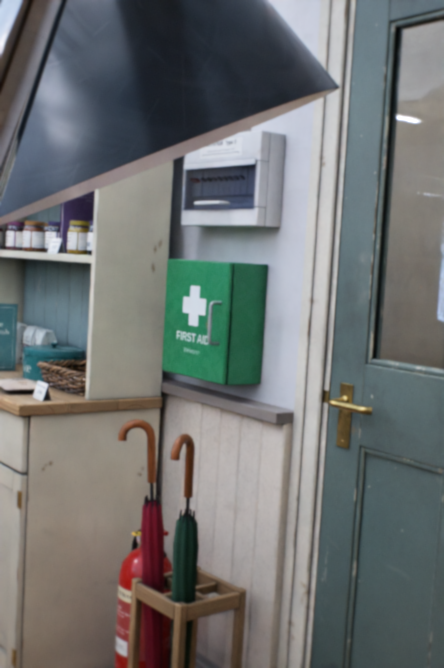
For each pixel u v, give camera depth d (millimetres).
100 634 2707
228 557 2525
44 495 2549
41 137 244
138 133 237
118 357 2647
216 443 2571
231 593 2328
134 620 2373
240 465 2479
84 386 2746
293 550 2338
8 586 2600
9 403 2511
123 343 2653
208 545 2603
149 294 2688
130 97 239
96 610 2690
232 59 247
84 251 2781
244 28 254
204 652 2621
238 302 2399
